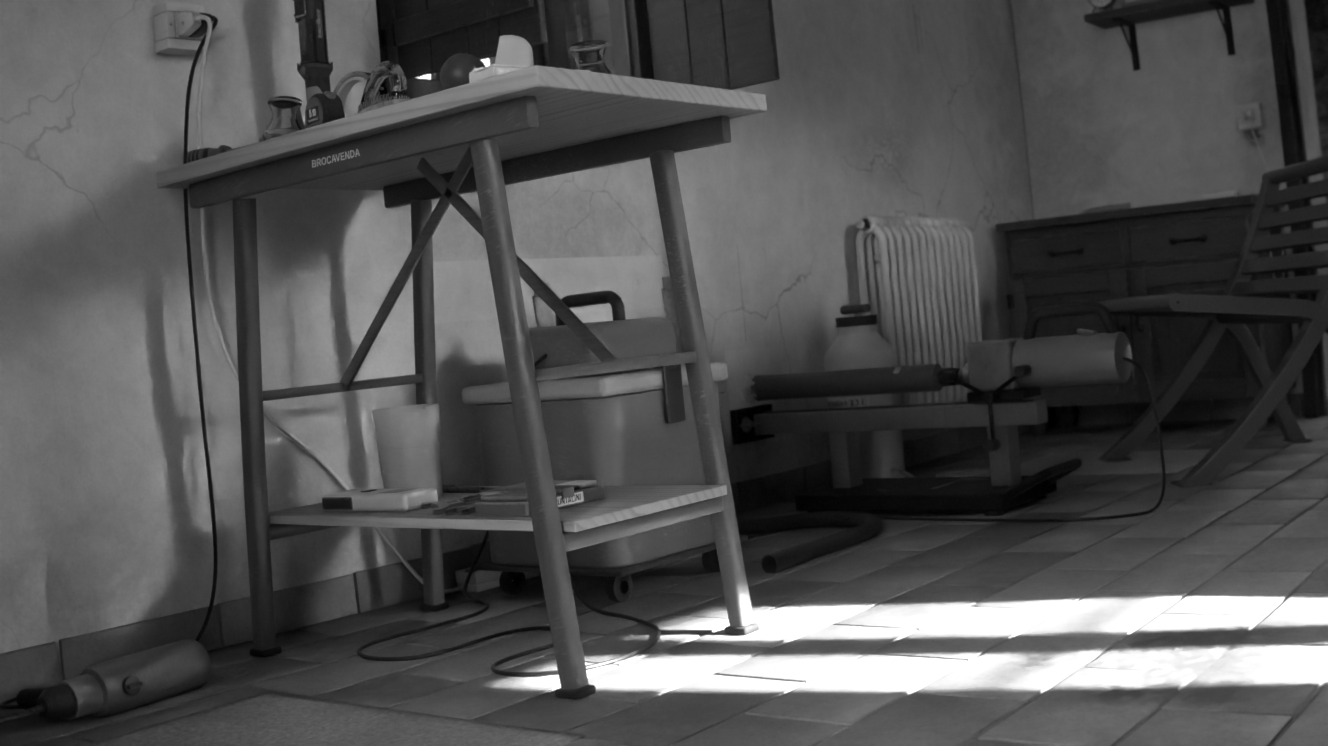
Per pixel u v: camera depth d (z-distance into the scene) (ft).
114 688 6.249
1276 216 12.076
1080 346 9.902
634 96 6.160
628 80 6.126
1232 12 14.861
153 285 7.572
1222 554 7.719
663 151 7.077
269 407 8.142
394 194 8.438
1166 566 7.577
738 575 7.040
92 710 6.197
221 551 7.833
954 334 13.879
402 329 8.966
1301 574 6.928
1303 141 14.441
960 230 14.215
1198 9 14.891
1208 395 14.179
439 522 6.650
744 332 11.855
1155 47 15.455
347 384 7.827
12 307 6.910
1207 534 8.400
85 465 7.197
